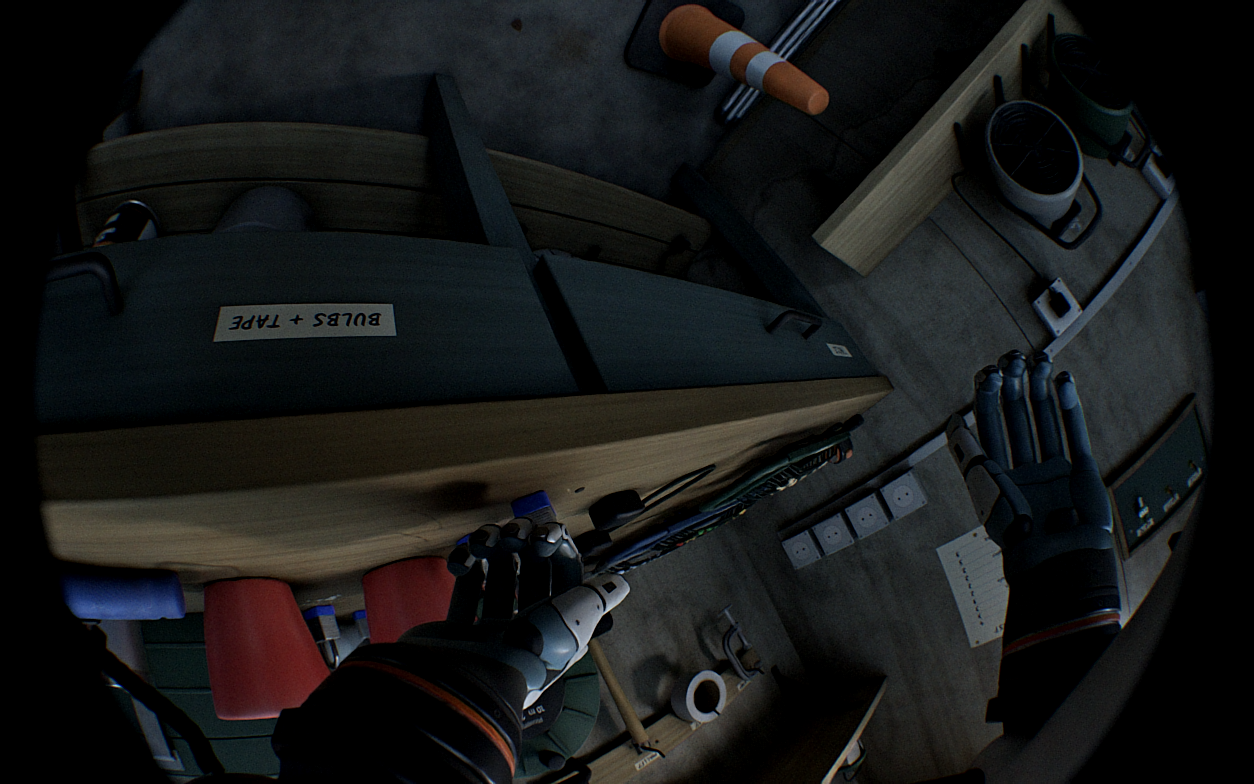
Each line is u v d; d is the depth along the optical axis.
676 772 0.597
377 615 0.239
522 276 0.300
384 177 0.568
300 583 0.227
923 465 0.727
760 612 0.983
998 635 0.533
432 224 0.706
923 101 0.597
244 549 0.145
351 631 0.426
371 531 0.196
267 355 0.153
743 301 0.526
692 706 0.644
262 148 0.383
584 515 0.383
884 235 0.664
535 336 0.269
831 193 0.832
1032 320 0.516
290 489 0.126
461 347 0.229
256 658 0.142
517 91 0.726
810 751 0.605
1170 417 0.232
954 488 0.668
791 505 0.987
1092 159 0.304
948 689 0.599
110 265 0.075
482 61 0.626
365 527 0.188
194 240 0.145
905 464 0.745
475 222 0.367
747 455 0.503
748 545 1.089
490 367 0.233
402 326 0.213
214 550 0.130
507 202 0.402
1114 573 0.060
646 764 0.571
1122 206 0.274
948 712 0.579
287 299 0.175
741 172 1.021
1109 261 0.340
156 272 0.119
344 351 0.183
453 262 0.268
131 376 0.092
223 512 0.111
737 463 0.523
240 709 0.111
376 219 0.629
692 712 0.636
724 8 0.650
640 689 0.698
